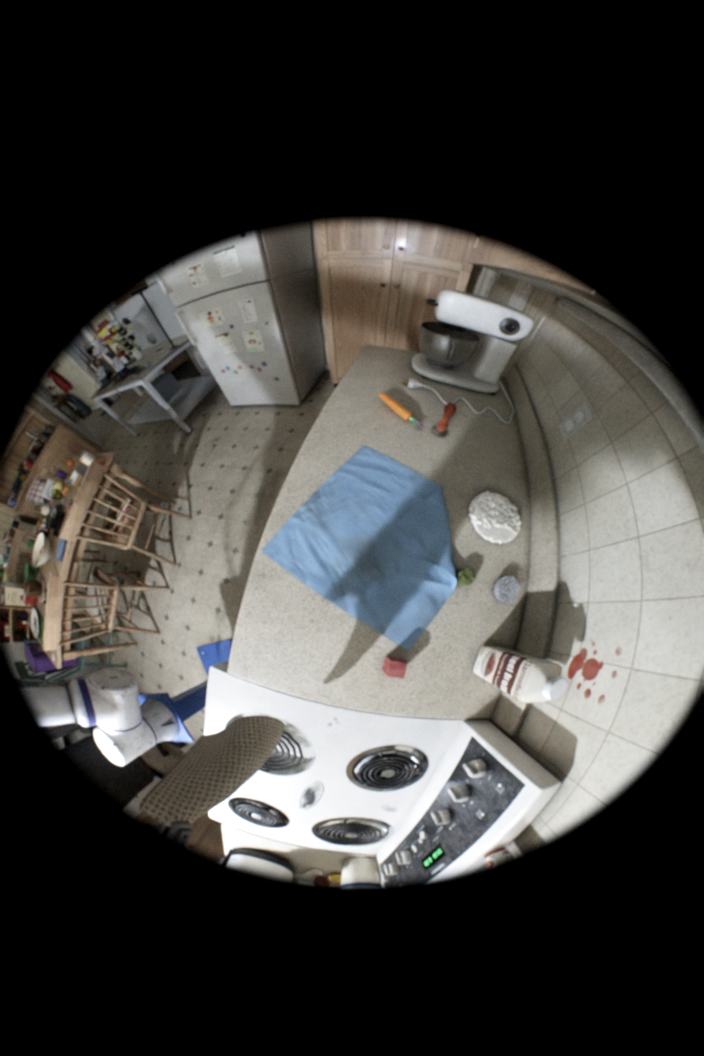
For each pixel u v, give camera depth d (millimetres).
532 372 451
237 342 926
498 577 447
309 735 367
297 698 389
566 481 366
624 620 182
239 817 263
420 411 551
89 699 230
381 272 531
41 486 602
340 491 483
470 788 223
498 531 460
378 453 509
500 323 320
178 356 1848
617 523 228
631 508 198
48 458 821
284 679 394
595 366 202
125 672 410
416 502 480
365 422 534
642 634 144
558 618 328
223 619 1272
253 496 1463
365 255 412
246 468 1517
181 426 1493
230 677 394
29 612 478
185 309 538
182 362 1997
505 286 423
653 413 117
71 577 643
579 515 324
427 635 420
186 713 598
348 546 456
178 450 1582
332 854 221
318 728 373
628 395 153
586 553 295
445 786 278
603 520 260
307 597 434
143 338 865
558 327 254
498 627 422
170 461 1554
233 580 1331
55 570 563
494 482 501
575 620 284
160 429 1671
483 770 227
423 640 417
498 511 464
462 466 508
